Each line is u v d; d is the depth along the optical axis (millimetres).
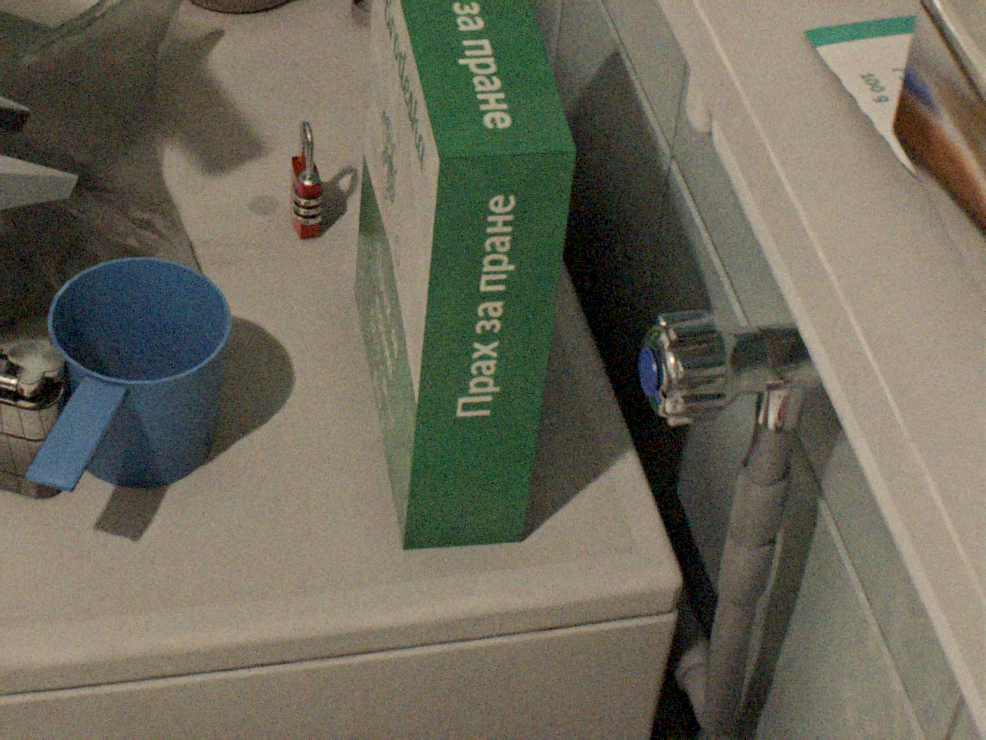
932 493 427
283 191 1107
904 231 477
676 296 1026
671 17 548
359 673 947
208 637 924
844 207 482
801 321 512
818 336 477
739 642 900
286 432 999
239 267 1071
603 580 940
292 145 1130
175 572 946
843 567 860
